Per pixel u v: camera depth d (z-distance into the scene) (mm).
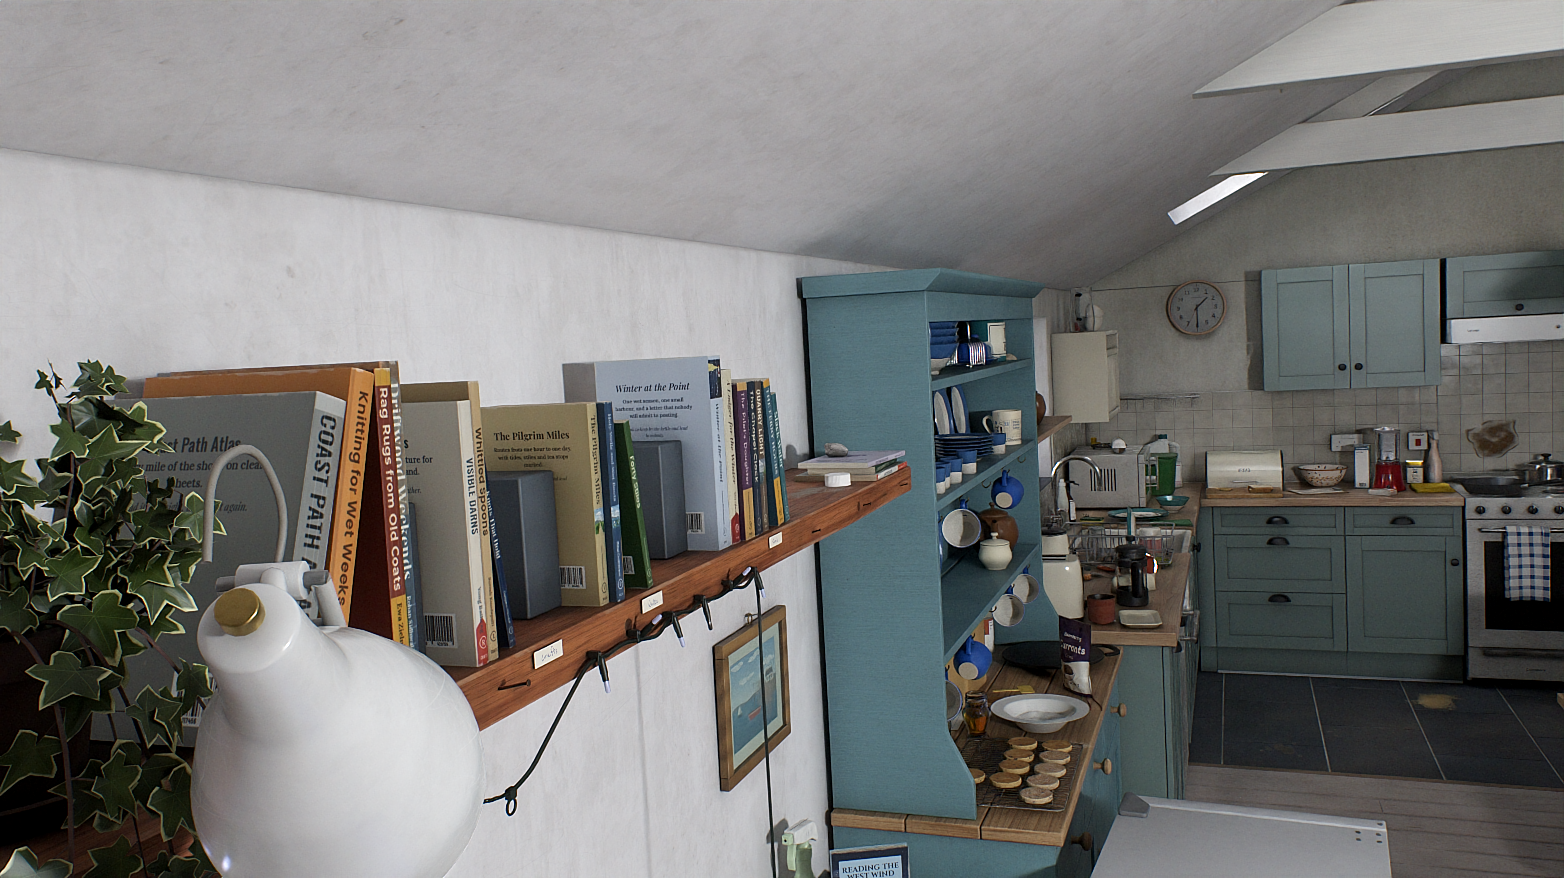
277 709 449
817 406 2433
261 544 816
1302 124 4601
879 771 2458
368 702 491
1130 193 4095
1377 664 6077
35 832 684
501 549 1159
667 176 1617
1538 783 4698
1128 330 6847
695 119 1476
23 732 601
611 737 1663
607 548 1214
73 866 591
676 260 1897
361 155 1140
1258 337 6622
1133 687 3675
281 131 1031
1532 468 6040
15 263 870
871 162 2066
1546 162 6106
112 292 943
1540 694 5736
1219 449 6733
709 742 1968
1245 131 4081
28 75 812
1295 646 6136
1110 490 5980
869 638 2440
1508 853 4122
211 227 1035
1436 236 6295
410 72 1045
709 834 1960
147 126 930
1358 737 5283
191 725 803
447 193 1317
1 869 643
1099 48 2117
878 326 2376
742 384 1544
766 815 2195
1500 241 6202
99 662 701
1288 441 6611
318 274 1153
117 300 947
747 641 2075
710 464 1475
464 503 986
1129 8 1976
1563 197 6095
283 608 435
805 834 2183
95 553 706
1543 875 3957
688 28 1233
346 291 1189
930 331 2473
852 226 2452
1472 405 6301
